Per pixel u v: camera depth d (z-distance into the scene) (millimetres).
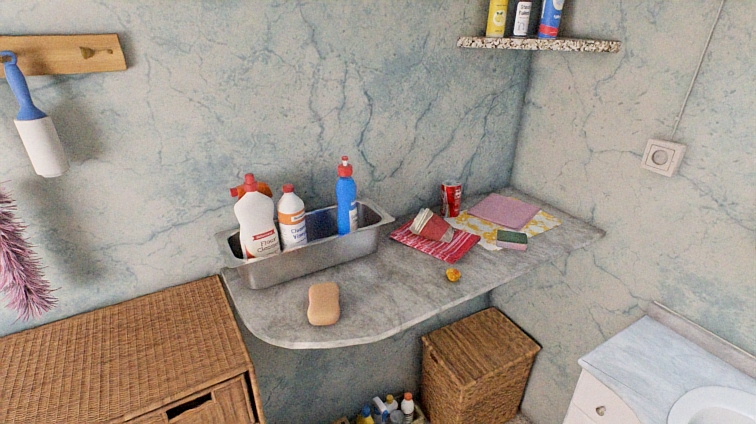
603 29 1128
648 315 1194
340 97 1042
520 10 1119
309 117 1020
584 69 1203
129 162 849
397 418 1636
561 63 1263
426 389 1751
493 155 1457
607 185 1228
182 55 818
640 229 1173
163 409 728
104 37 728
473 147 1384
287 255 968
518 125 1460
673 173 1041
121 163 842
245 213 893
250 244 933
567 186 1351
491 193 1512
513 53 1299
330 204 1167
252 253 945
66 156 786
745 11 863
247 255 947
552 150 1369
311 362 1406
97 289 922
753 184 922
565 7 1208
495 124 1394
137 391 746
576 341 1477
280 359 1321
